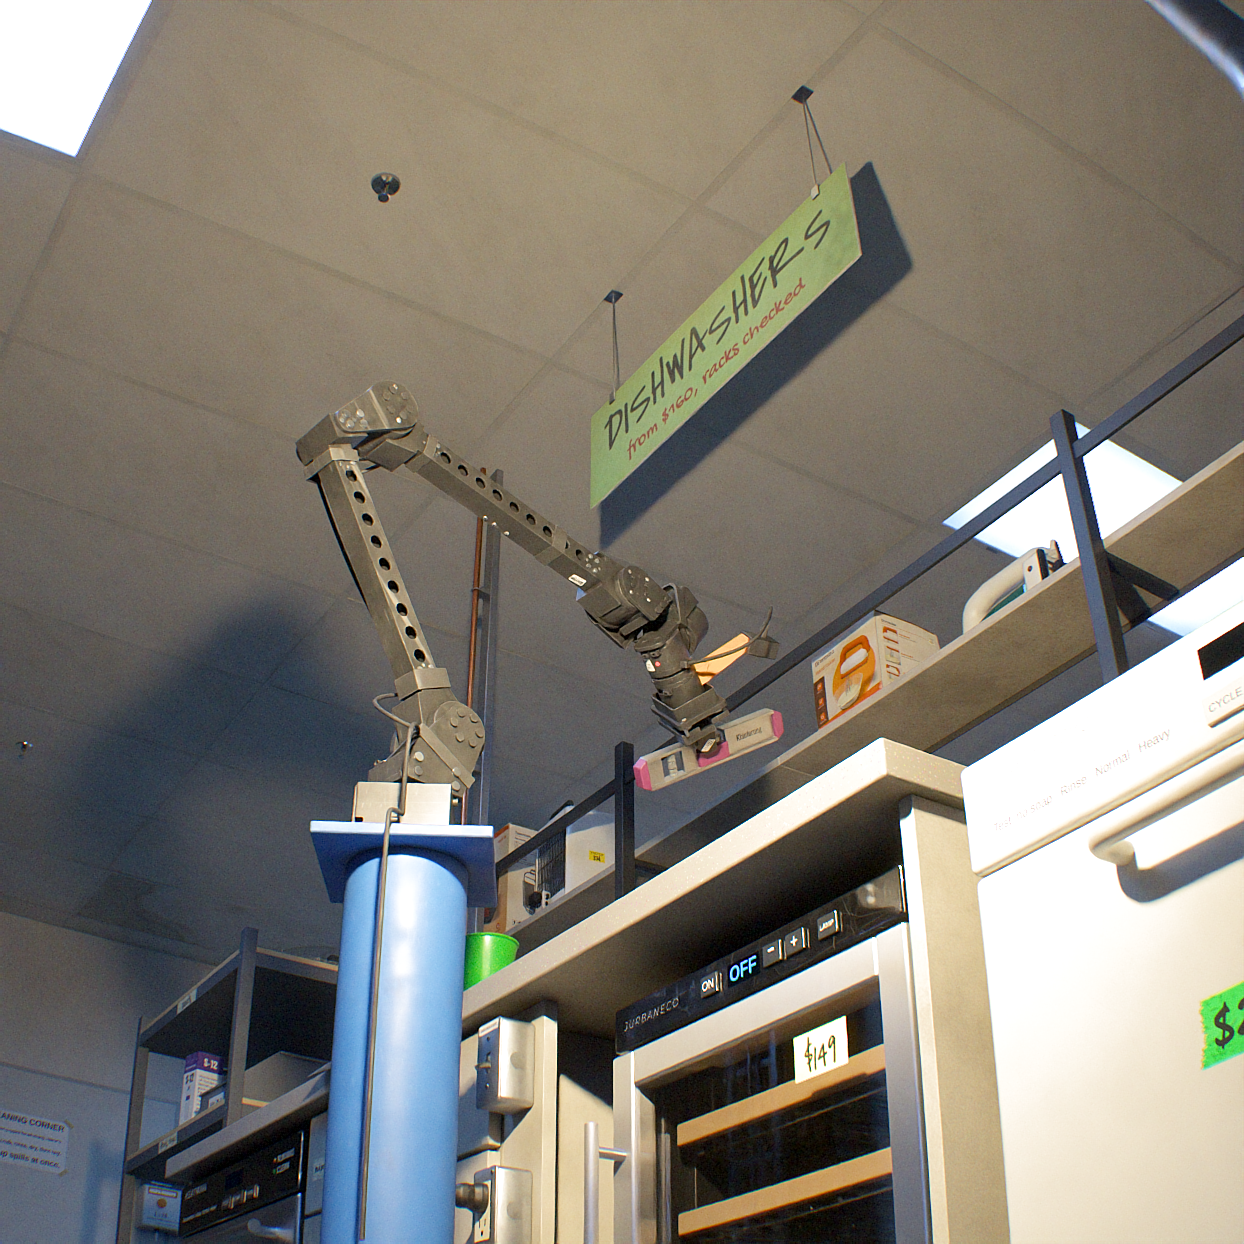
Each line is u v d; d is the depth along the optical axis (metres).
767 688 5.076
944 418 3.940
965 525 2.479
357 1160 1.323
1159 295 3.537
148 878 6.411
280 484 4.176
